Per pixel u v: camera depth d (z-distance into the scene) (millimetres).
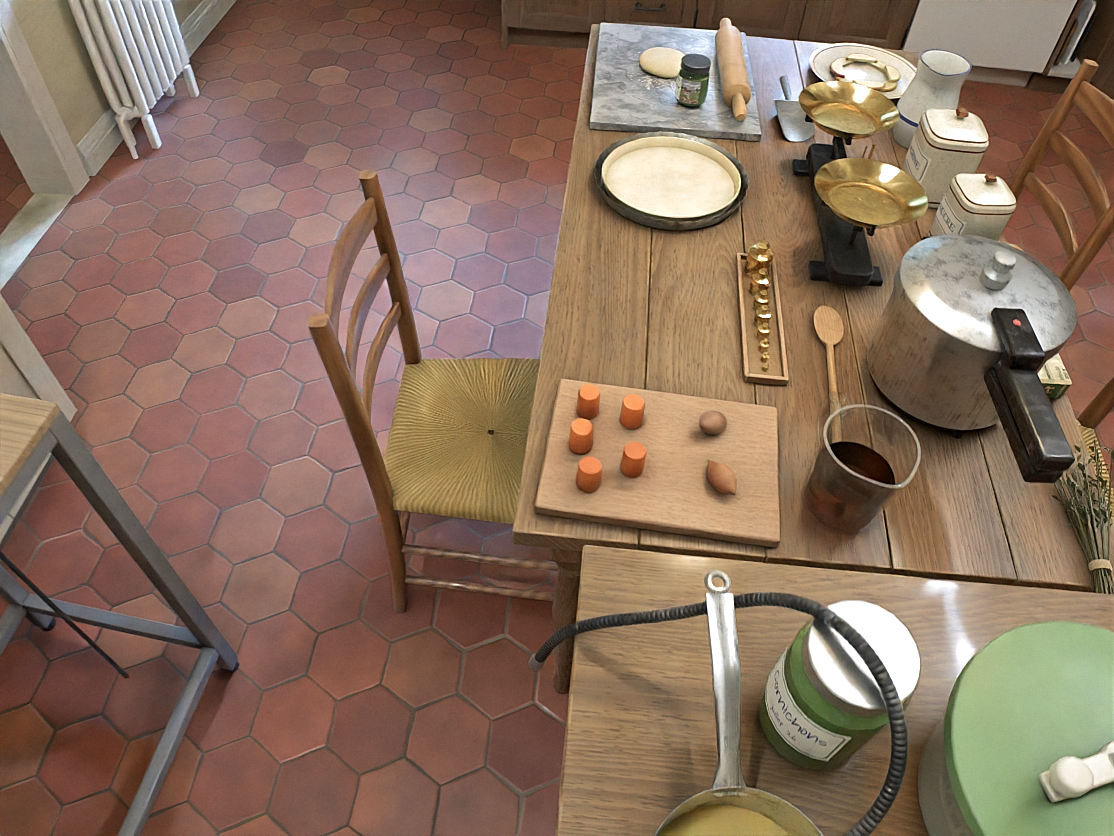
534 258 2502
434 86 3145
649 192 1451
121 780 1519
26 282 2404
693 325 1251
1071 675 656
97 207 2639
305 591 1783
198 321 2307
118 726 1584
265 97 3082
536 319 2333
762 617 840
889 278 1331
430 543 1866
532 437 1108
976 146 1348
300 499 1934
